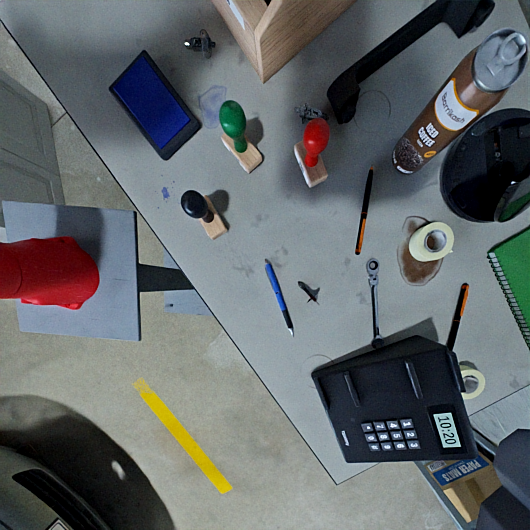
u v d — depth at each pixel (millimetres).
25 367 1385
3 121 940
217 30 277
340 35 274
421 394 280
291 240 320
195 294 1254
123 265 501
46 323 532
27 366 1383
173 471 1487
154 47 283
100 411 1423
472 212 287
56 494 1119
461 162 270
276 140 297
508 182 279
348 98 257
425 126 220
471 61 169
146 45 283
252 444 1430
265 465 1455
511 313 328
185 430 1428
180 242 325
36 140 1065
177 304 1268
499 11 265
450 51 273
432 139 224
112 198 1188
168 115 282
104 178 1171
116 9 277
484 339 336
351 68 260
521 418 761
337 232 316
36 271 391
